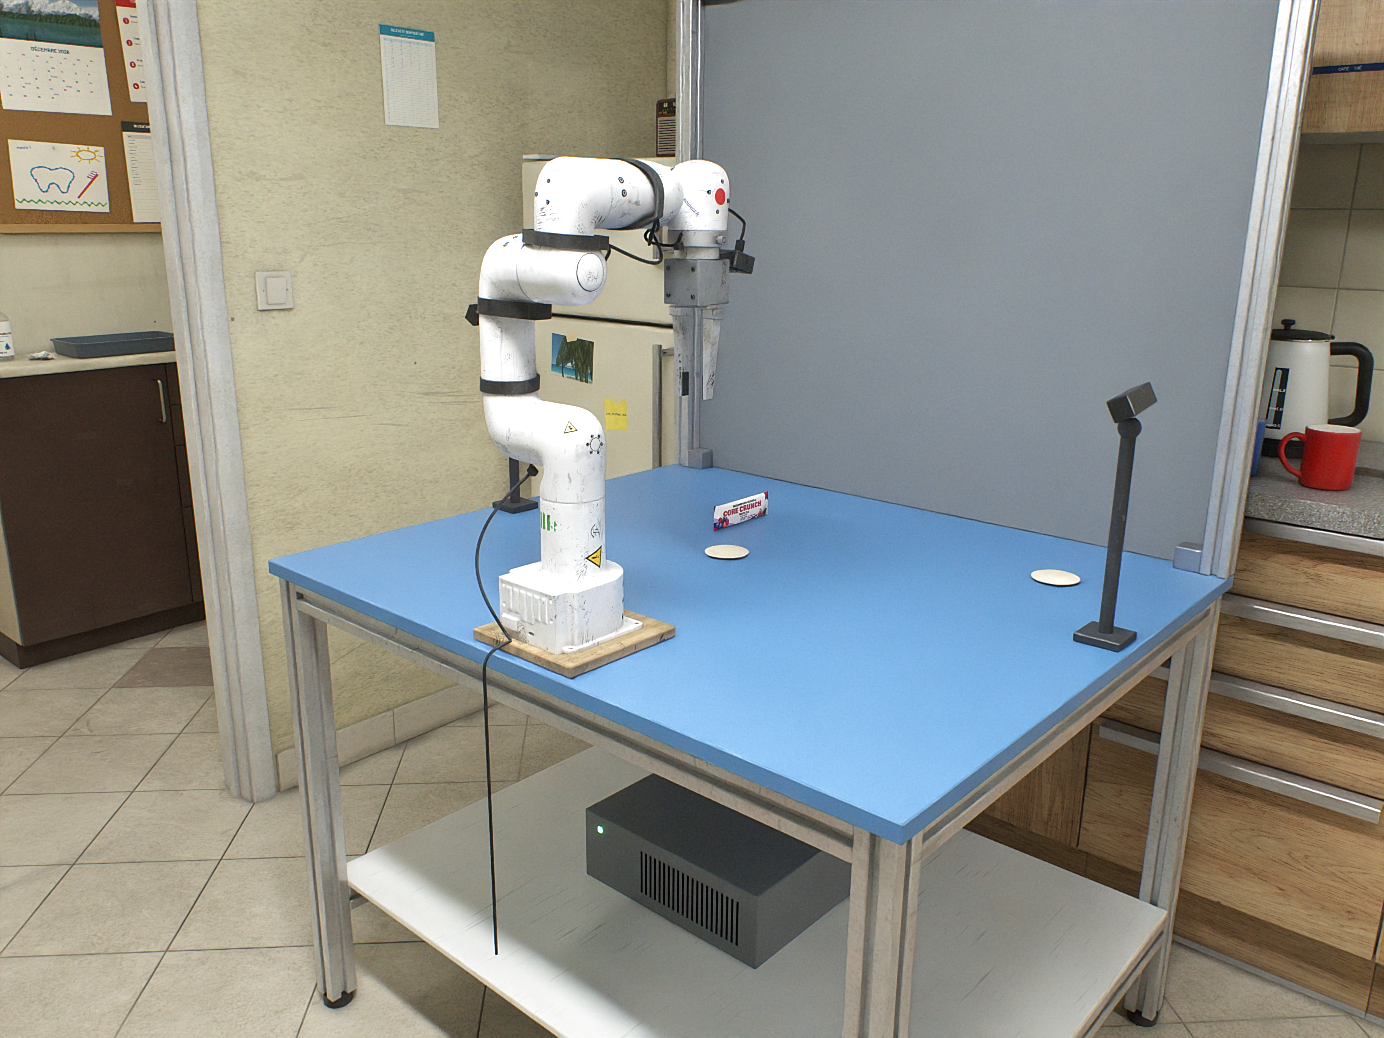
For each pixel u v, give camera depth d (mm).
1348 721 1736
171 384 3383
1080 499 1828
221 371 2297
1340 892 1827
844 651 1373
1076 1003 1590
